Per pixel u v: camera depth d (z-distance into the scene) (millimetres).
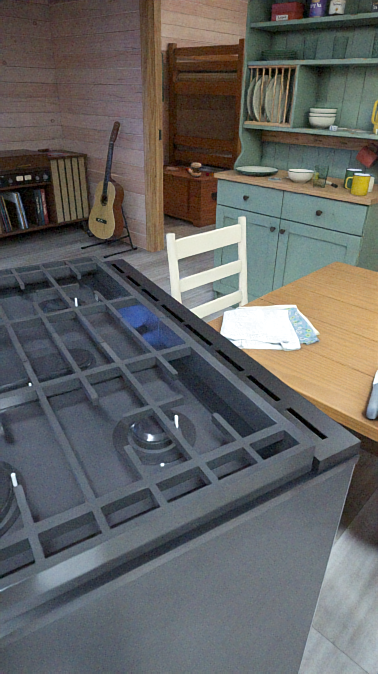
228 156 5363
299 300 1387
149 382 690
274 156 2882
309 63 2313
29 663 399
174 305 876
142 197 3916
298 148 2750
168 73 5078
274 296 1410
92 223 4029
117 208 3867
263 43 2592
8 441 568
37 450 555
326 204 2306
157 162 3726
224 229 1589
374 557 1434
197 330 787
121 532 400
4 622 369
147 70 3369
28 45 3911
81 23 3704
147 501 491
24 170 3821
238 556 512
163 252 4072
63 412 621
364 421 880
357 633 1230
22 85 3990
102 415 618
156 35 3303
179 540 442
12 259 3814
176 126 5316
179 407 637
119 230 3888
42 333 819
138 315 859
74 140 4322
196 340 755
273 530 528
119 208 3883
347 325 1244
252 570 545
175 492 502
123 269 1044
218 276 1629
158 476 459
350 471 566
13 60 3866
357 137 2274
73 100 4119
